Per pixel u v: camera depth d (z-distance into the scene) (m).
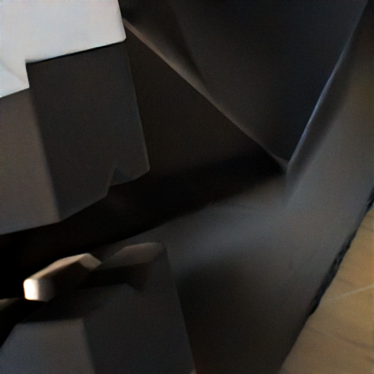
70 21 0.056
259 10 0.130
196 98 0.132
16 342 0.054
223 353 0.157
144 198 0.092
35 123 0.051
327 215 0.178
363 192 0.208
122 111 0.061
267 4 0.129
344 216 0.200
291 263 0.170
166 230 0.093
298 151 0.127
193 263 0.108
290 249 0.161
